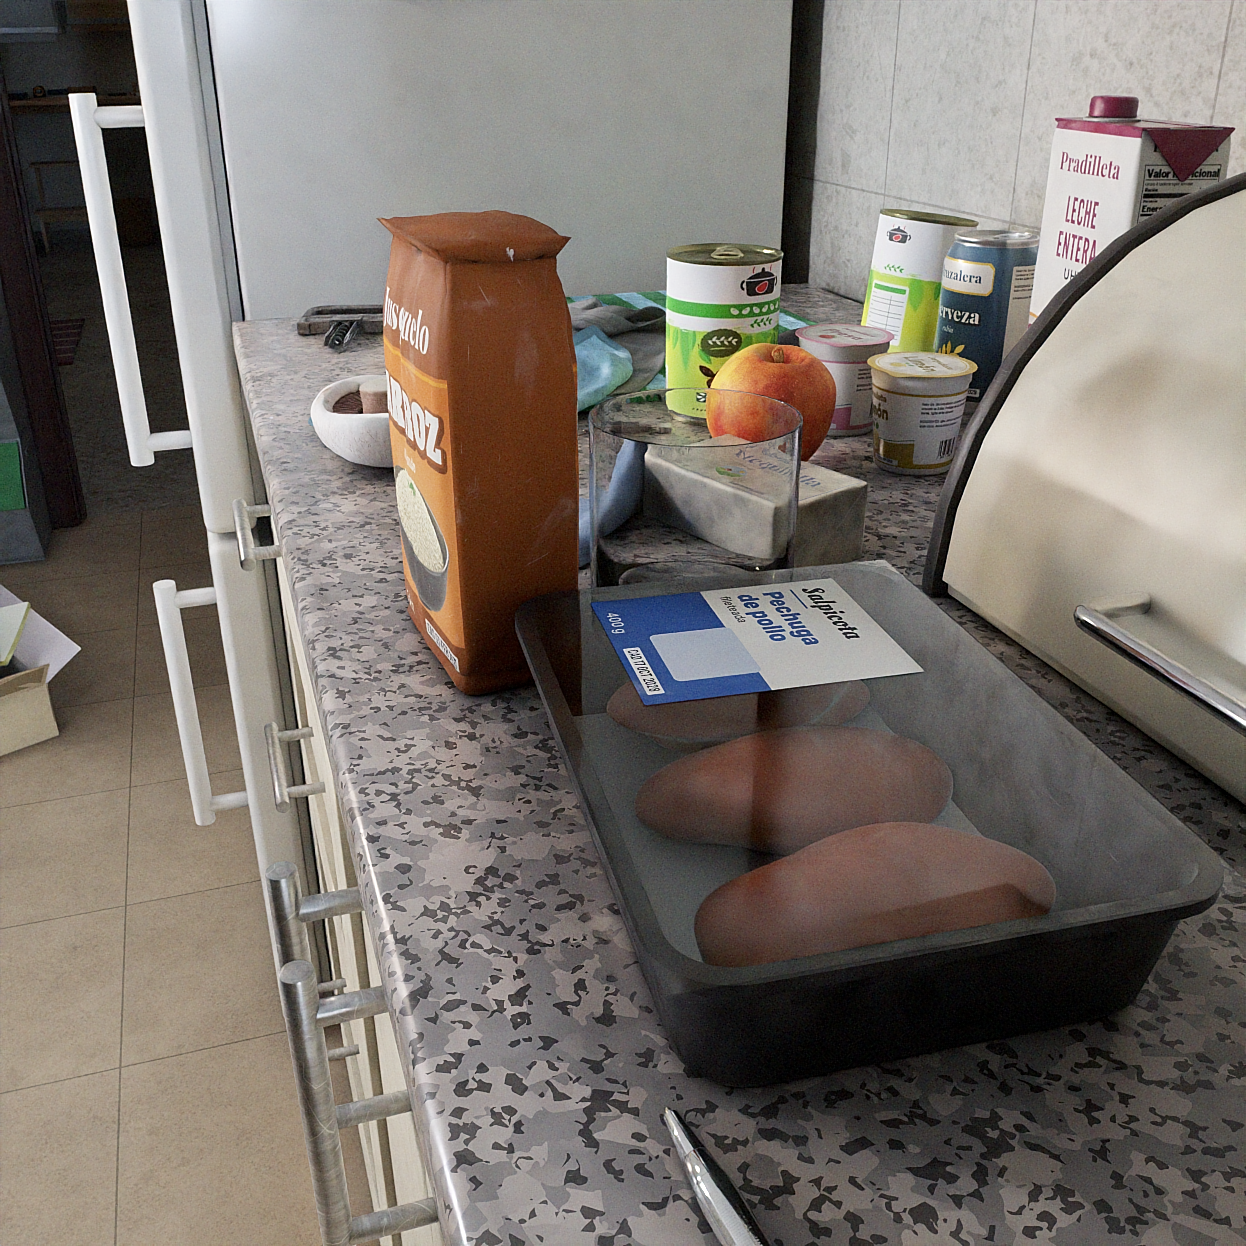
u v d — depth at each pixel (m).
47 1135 1.393
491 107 1.137
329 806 0.864
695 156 1.218
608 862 0.304
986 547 0.523
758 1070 0.290
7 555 2.909
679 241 1.249
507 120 1.146
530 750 0.442
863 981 0.281
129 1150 1.375
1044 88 0.915
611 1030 0.317
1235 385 0.432
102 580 2.839
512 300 0.418
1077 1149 0.281
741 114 1.215
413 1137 0.536
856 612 0.435
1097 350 0.493
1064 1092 0.297
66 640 2.220
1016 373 0.524
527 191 1.179
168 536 3.090
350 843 0.419
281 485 0.704
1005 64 0.954
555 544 0.457
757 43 1.191
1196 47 0.772
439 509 0.444
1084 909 0.286
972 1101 0.295
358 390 0.760
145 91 1.043
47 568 2.905
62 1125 1.406
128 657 2.484
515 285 0.418
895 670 0.395
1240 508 0.410
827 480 0.589
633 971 0.337
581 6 1.126
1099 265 0.517
